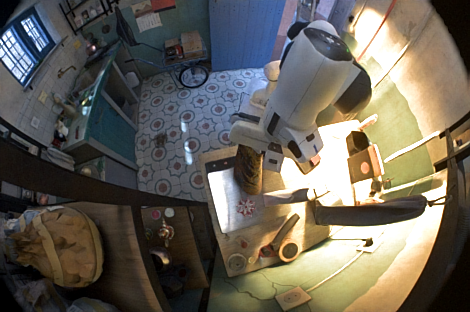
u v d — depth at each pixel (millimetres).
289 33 400
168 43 1384
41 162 53
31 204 286
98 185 128
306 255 487
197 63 2002
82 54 929
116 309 108
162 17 1171
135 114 1681
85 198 101
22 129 306
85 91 810
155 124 1682
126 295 134
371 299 90
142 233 191
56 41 471
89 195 108
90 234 134
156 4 839
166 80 1953
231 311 267
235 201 567
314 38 106
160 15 1134
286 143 234
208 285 437
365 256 252
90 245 122
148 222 521
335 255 372
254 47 1668
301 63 129
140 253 165
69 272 68
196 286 433
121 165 1190
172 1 869
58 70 616
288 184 646
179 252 485
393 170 573
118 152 1146
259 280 423
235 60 1854
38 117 472
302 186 643
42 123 525
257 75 2002
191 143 1601
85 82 961
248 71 2029
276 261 523
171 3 890
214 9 1068
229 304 306
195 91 1863
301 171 668
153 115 1729
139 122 1695
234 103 1796
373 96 639
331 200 513
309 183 647
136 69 1726
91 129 791
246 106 1025
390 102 507
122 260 160
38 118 473
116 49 1069
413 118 349
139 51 1510
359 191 625
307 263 419
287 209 556
